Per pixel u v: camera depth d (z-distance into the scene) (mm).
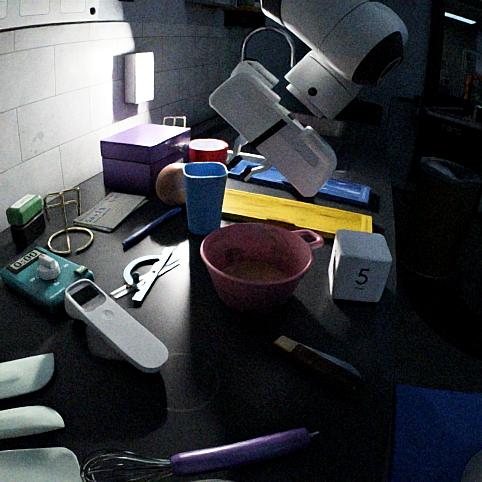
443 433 374
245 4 1148
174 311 428
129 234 574
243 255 494
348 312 438
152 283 471
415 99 2843
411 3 2532
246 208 667
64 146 668
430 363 1505
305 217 649
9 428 248
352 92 445
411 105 3013
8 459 218
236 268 485
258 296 398
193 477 251
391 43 323
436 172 1847
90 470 220
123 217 611
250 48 1546
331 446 279
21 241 515
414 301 1901
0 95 478
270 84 486
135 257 520
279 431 295
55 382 319
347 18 321
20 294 428
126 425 290
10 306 405
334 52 351
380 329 411
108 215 616
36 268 440
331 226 625
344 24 324
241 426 299
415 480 321
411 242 2136
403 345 1619
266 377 350
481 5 2214
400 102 3042
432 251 2024
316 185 504
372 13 318
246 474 256
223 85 489
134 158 674
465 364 1477
